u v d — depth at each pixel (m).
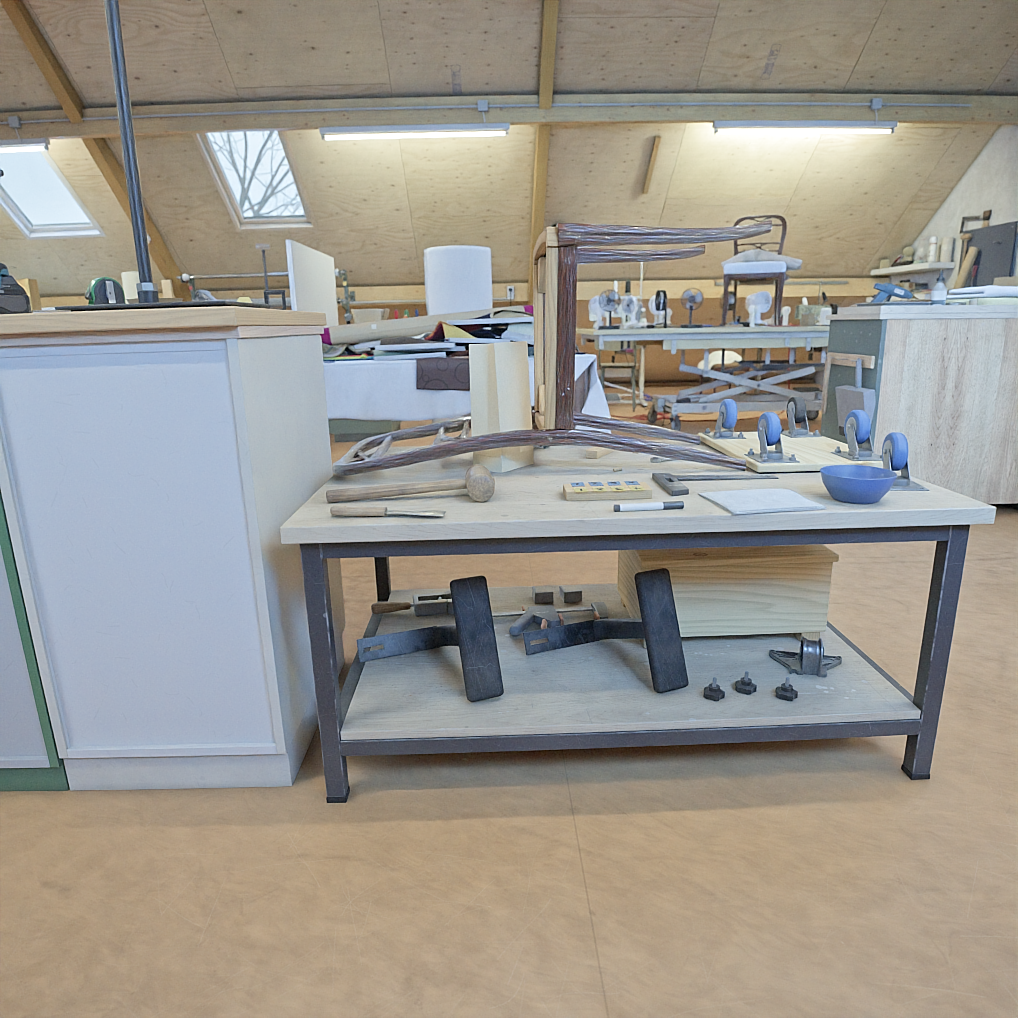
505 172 6.285
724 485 1.358
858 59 5.336
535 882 1.111
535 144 6.014
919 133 5.981
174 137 5.805
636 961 0.965
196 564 1.241
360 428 5.458
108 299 1.355
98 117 5.453
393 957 0.980
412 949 0.993
